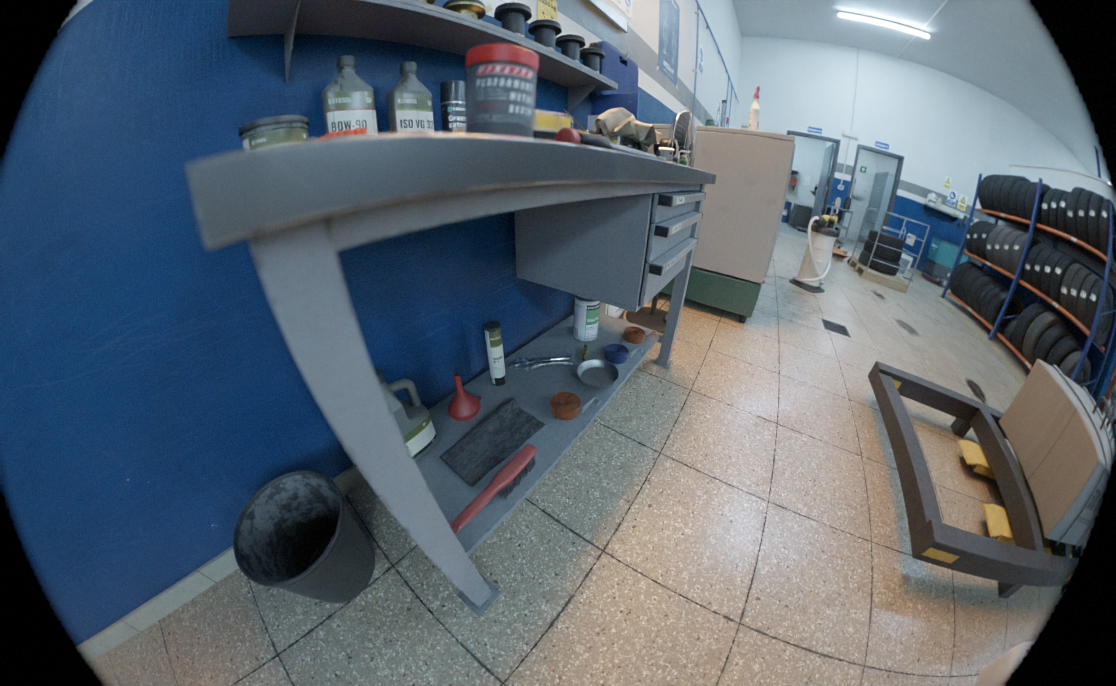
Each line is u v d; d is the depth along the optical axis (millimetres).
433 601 534
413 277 794
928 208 3137
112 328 226
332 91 381
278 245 132
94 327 192
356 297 672
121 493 222
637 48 1310
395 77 544
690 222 850
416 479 278
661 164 472
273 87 357
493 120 248
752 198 1425
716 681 356
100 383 206
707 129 1410
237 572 450
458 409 869
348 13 332
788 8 2612
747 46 4049
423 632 466
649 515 751
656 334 1295
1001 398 814
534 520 747
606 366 1085
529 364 1110
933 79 2052
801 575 522
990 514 330
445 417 881
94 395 192
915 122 2703
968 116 1837
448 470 715
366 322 714
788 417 1040
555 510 775
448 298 921
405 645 432
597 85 972
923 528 396
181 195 296
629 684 383
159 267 294
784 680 312
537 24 681
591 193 401
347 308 180
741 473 843
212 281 389
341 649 387
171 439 345
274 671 279
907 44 1858
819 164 6093
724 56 3068
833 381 1215
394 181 149
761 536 647
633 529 717
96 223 164
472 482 685
